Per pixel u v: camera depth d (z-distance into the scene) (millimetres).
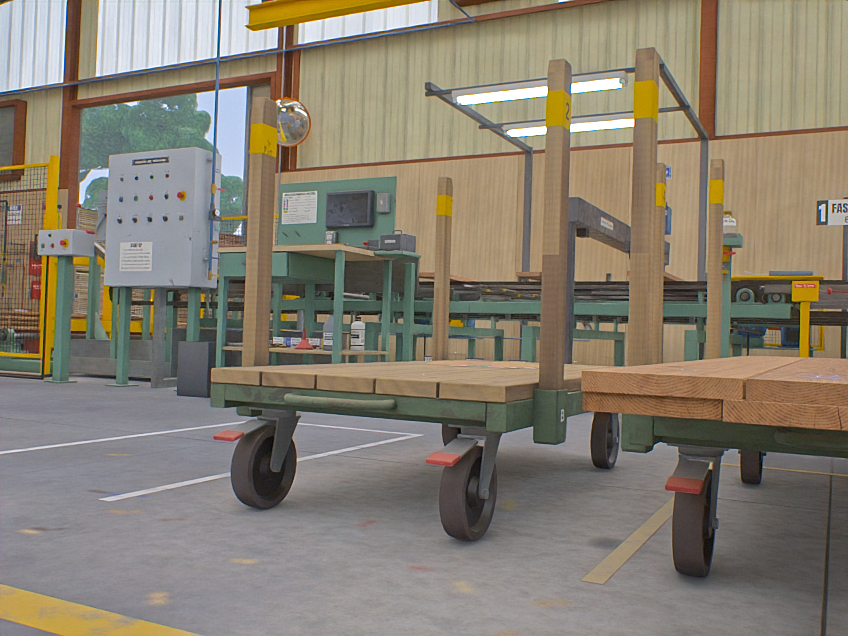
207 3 11351
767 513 2100
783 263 7760
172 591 1332
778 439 1350
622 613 1294
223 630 1167
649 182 1677
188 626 1178
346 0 5141
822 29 7832
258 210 2130
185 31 11519
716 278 2676
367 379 1764
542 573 1500
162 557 1526
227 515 1885
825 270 7596
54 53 12735
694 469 1472
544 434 1749
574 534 1808
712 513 1501
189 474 2393
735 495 2336
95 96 12294
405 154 9884
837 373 1332
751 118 8092
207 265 5508
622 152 8494
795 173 7742
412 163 9611
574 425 4094
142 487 2179
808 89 7869
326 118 10385
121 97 11819
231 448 2938
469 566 1531
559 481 2474
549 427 1745
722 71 8232
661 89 8509
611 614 1288
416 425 3868
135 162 5632
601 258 8553
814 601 1386
